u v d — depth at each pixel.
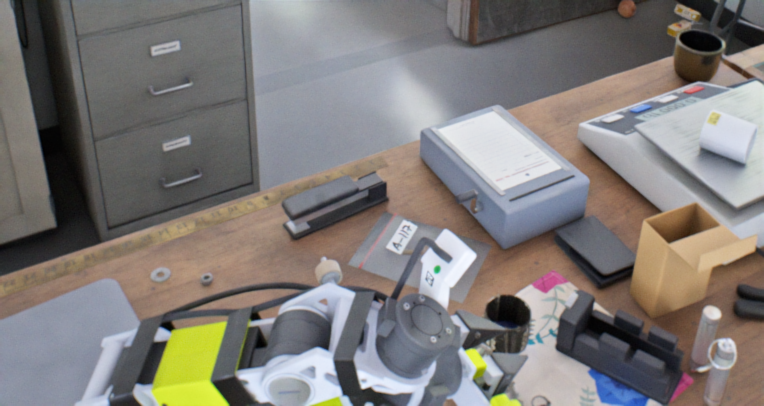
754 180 1.307
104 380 0.825
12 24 2.181
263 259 1.278
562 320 1.134
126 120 2.409
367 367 0.777
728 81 1.740
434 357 0.788
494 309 1.187
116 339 0.861
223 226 1.330
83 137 2.365
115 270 1.246
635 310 1.232
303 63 3.403
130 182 2.500
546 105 1.639
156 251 1.280
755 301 1.250
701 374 1.147
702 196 1.318
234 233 1.319
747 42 3.688
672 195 1.359
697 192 1.325
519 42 3.616
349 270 1.268
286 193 1.398
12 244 2.520
